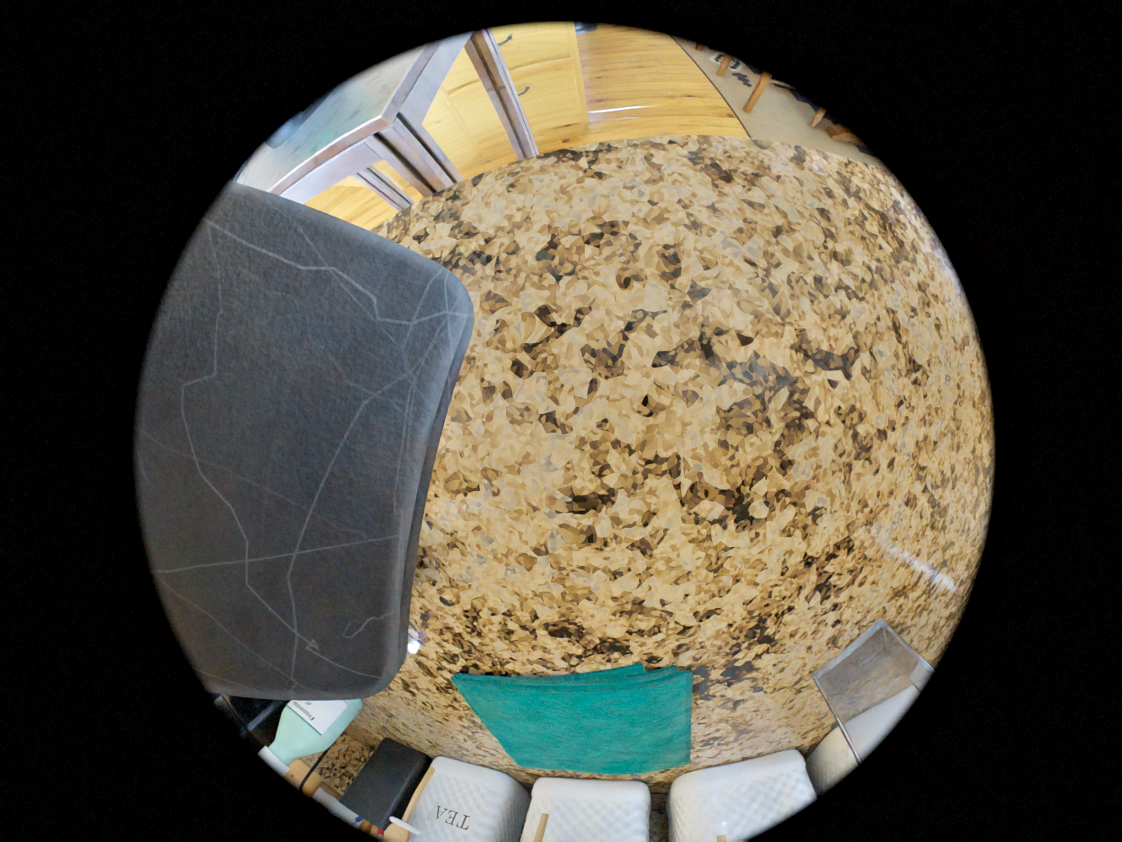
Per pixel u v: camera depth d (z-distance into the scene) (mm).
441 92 433
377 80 94
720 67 487
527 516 115
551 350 102
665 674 114
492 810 129
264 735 115
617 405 102
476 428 113
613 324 97
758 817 70
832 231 70
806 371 86
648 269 91
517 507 115
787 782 88
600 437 105
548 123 669
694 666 116
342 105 104
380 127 118
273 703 153
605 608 117
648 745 123
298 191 160
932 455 74
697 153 75
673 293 91
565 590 119
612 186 86
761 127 607
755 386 91
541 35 271
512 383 107
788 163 66
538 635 126
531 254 97
